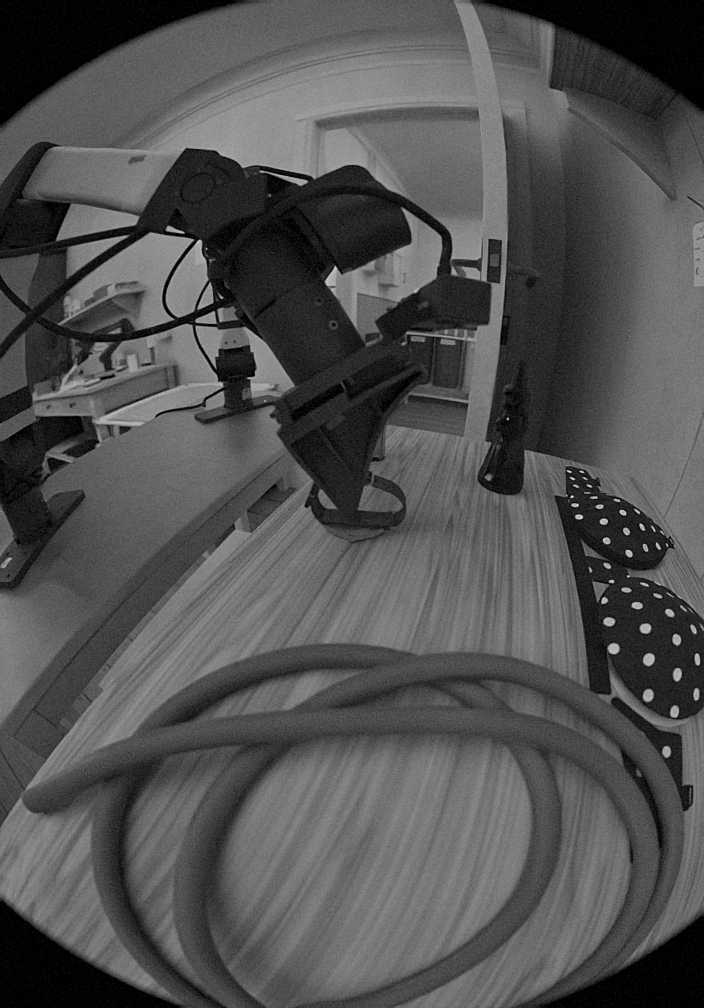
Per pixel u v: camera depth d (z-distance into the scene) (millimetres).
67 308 1606
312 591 218
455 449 435
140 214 119
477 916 50
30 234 107
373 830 95
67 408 1394
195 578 811
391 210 138
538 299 978
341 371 184
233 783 100
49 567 248
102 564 263
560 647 174
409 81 471
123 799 81
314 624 194
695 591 197
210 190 113
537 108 404
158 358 1739
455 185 2297
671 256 221
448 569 238
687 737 96
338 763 123
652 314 328
